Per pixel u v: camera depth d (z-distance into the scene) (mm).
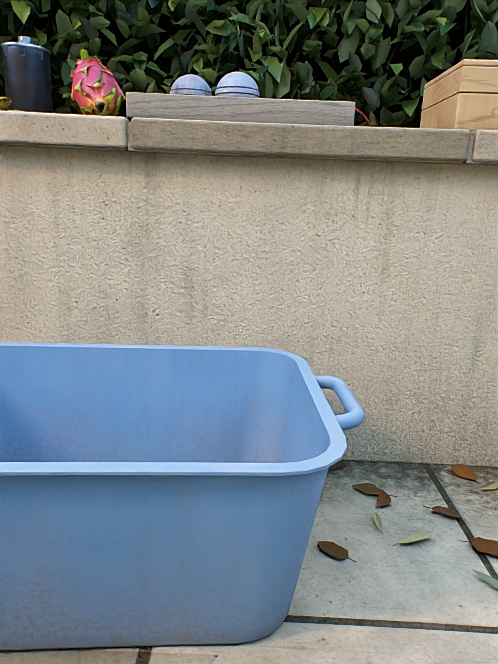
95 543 505
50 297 894
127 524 499
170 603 538
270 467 478
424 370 917
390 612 621
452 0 1181
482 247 866
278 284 884
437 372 918
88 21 1184
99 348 813
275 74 1167
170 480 483
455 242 864
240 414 838
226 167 840
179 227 864
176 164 840
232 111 816
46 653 554
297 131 798
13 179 849
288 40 1166
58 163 842
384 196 848
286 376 804
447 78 868
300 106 814
